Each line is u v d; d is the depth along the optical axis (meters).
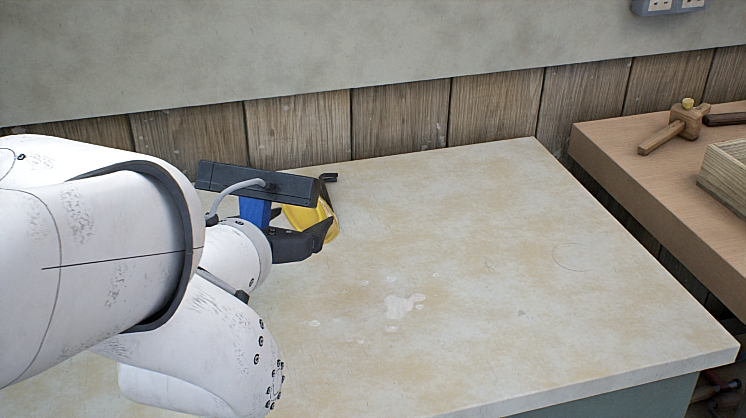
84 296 0.324
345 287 1.091
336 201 1.283
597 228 1.225
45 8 1.120
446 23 1.323
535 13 1.364
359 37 1.290
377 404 0.906
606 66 1.498
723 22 1.498
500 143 1.465
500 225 1.228
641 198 1.308
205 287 0.552
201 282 0.553
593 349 0.989
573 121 1.549
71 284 0.314
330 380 0.938
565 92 1.504
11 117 1.193
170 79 1.234
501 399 0.916
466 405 0.906
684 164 1.364
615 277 1.118
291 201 0.725
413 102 1.415
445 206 1.274
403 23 1.300
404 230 1.213
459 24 1.332
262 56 1.258
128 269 0.353
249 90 1.285
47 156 0.398
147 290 0.374
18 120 1.199
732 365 1.800
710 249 1.153
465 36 1.348
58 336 0.315
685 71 1.563
